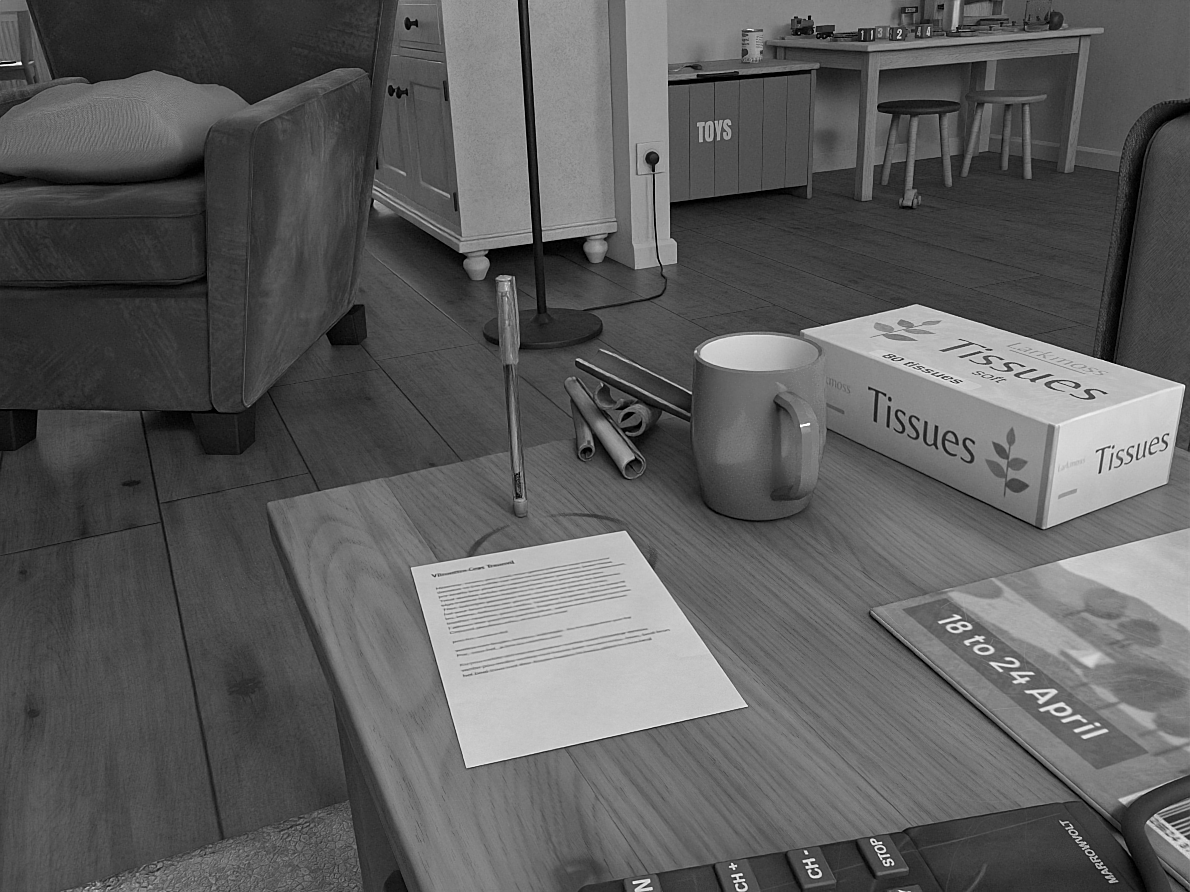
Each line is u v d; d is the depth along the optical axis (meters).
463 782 0.446
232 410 1.894
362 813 0.726
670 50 4.004
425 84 2.991
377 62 2.279
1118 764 0.433
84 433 2.074
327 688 1.284
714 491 0.649
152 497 1.795
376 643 0.544
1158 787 0.409
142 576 1.551
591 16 2.890
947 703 0.481
